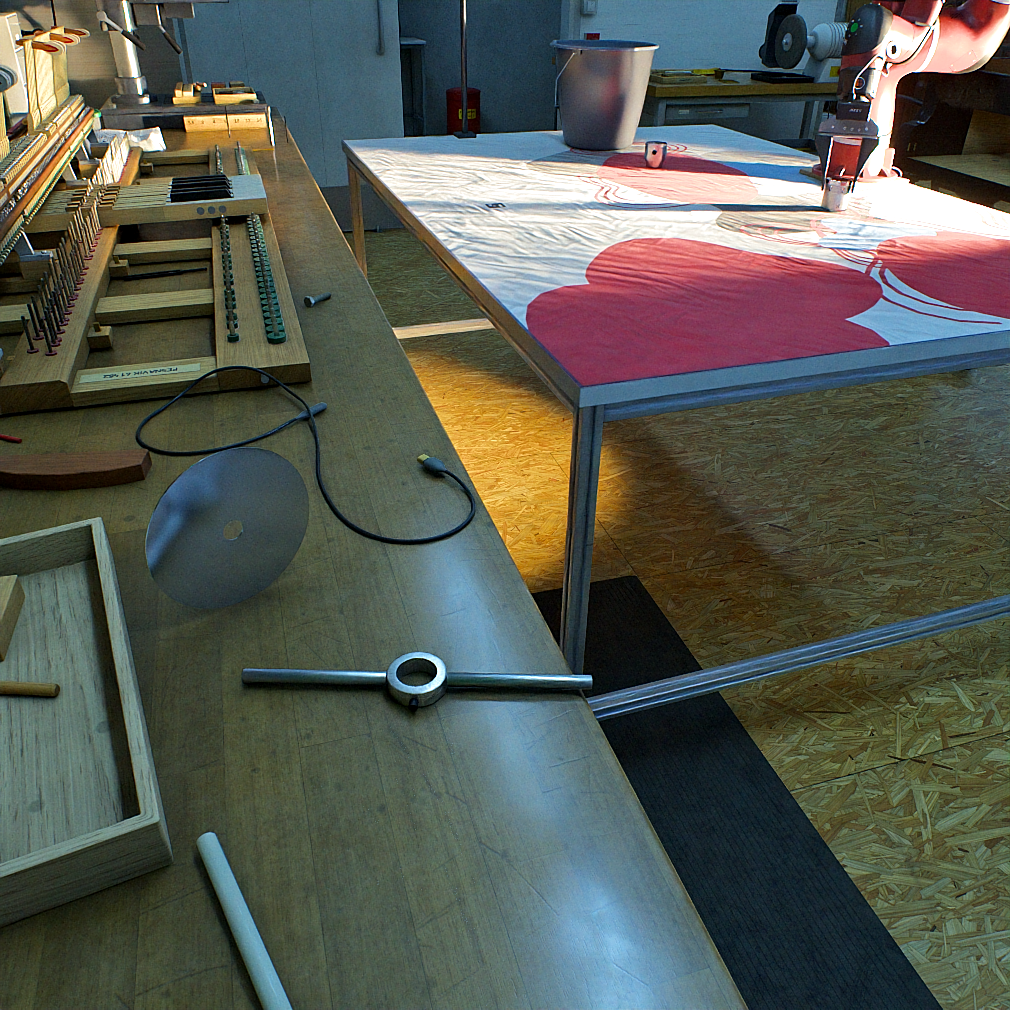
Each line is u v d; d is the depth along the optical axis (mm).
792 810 1528
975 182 2702
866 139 1831
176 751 489
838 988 1259
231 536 673
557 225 1763
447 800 463
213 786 469
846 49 1779
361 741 498
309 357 980
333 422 842
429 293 3920
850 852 1462
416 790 468
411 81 7284
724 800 1545
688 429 2797
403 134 4584
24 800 454
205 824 448
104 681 531
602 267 1520
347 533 679
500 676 530
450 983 379
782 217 1846
